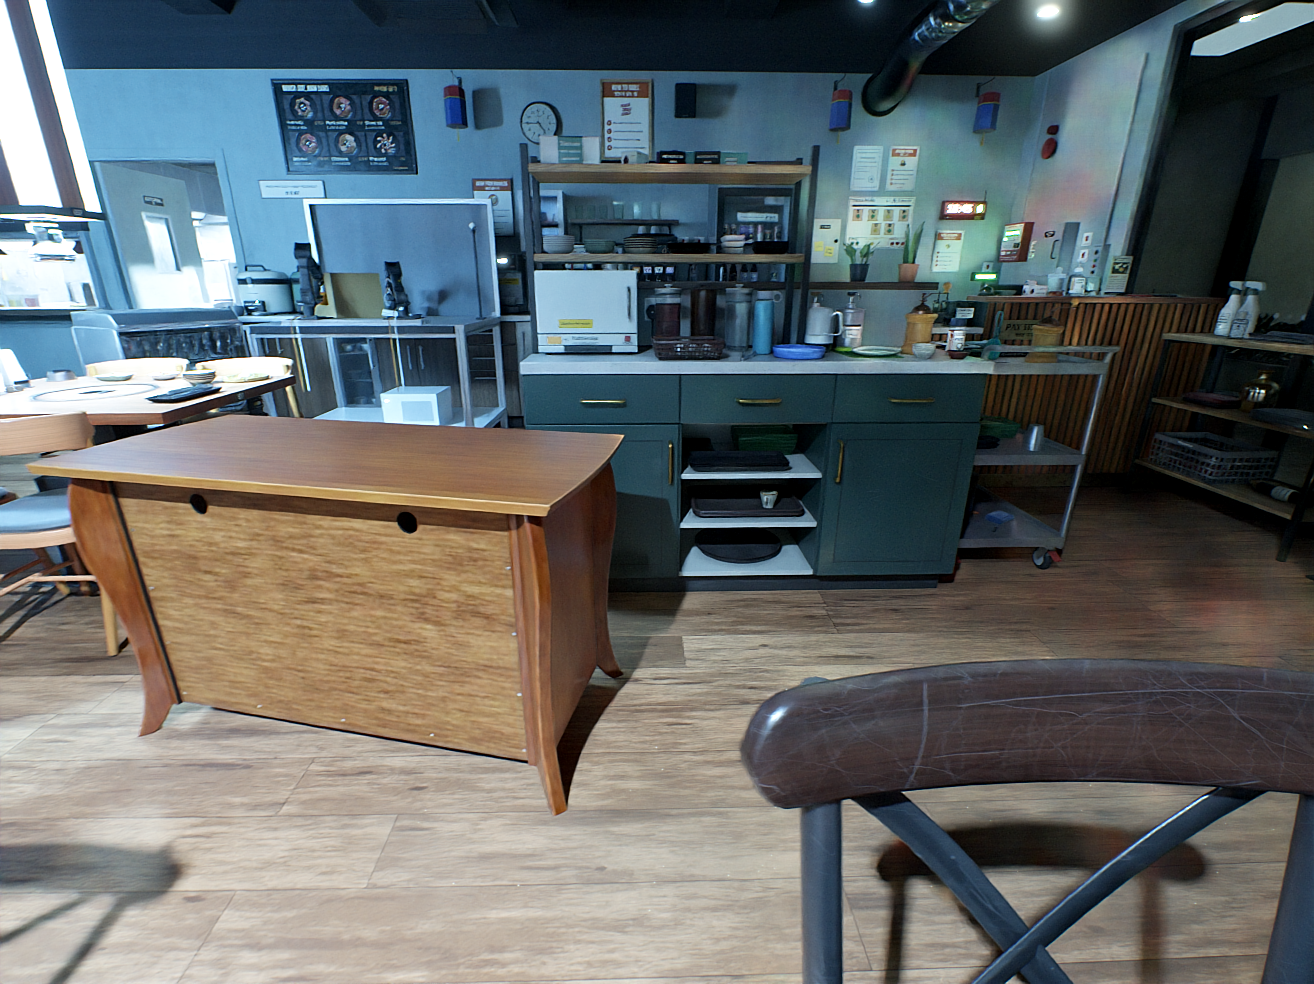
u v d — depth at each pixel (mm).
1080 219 4286
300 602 1417
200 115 4677
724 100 4745
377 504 1279
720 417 2053
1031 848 1289
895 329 2447
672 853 1281
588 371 1980
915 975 1052
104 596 1919
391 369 4738
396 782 1461
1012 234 4940
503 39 4568
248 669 1531
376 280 4022
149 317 3749
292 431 1638
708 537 2533
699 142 4840
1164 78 3600
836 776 396
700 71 4675
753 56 4650
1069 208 4394
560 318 2099
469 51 4588
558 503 1137
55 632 2077
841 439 2091
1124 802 1402
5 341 5199
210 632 1516
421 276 4351
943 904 1173
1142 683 402
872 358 2074
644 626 2126
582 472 1288
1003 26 4625
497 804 1400
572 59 4625
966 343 2887
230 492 1352
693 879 1224
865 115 4806
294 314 4823
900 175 4949
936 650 1988
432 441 1535
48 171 2064
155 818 1357
